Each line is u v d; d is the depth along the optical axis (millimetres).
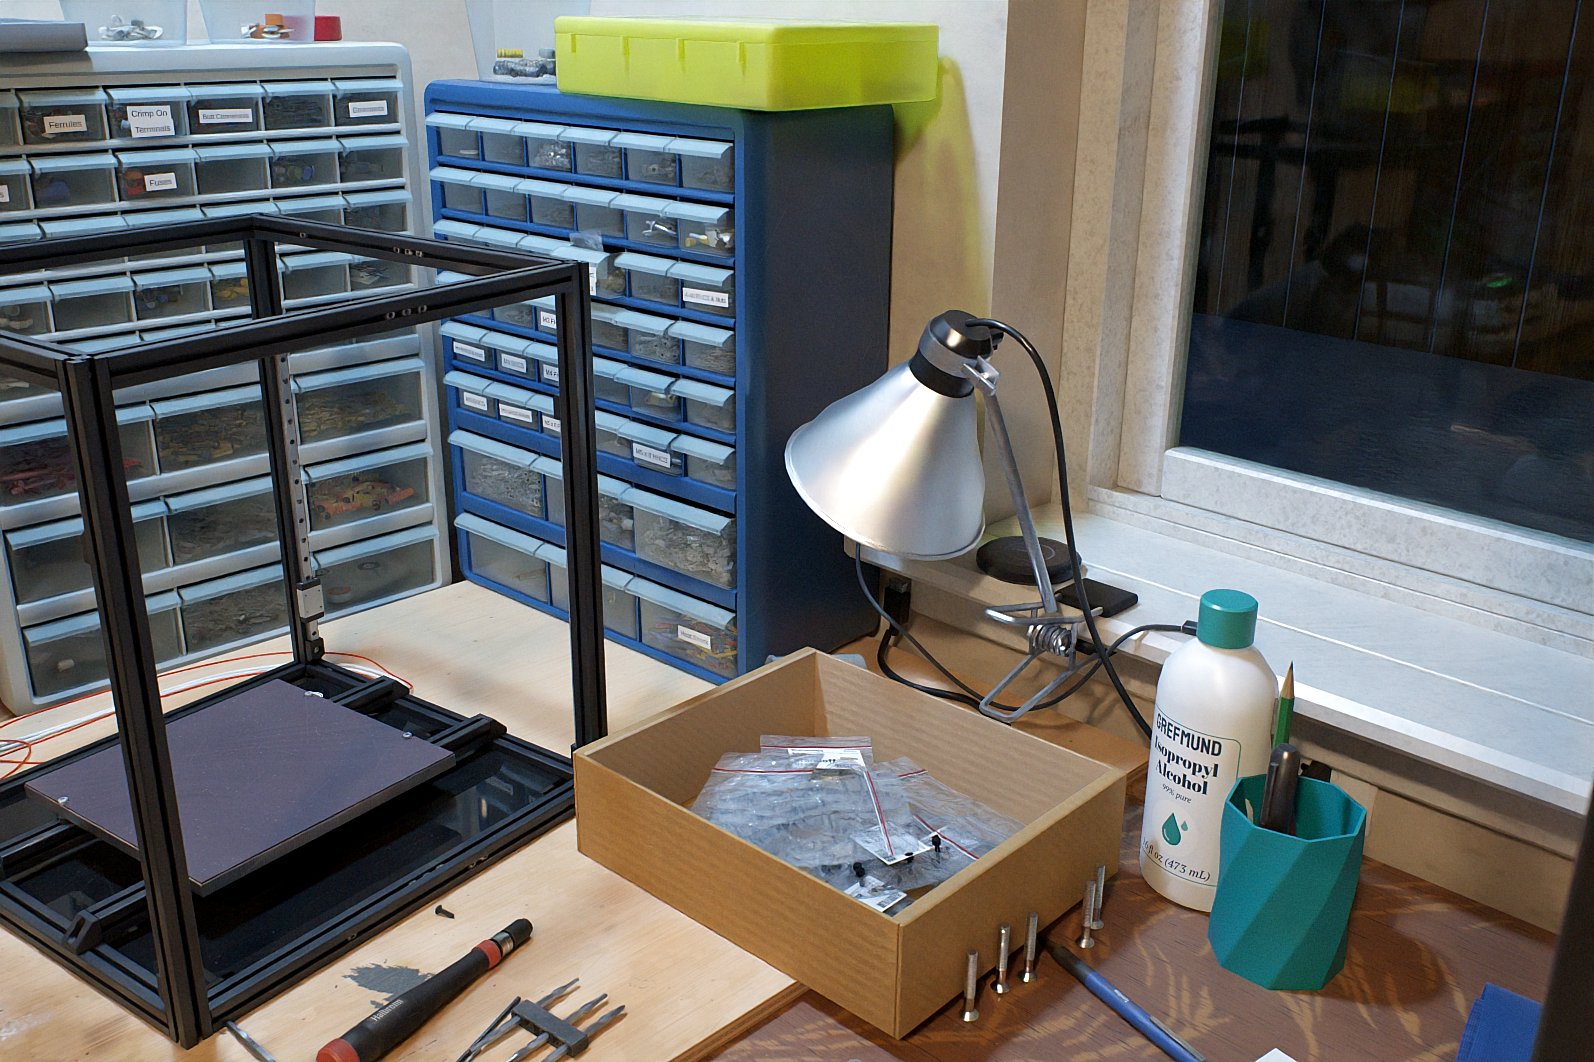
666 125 1007
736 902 810
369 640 1194
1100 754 1030
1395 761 910
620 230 1106
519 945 818
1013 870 793
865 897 821
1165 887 881
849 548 1112
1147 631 945
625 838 868
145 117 1030
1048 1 1020
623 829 867
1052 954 827
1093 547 1085
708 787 972
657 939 825
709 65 952
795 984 792
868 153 1059
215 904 836
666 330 1093
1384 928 863
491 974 794
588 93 1046
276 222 984
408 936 825
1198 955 837
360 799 879
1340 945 812
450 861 868
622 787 857
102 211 1030
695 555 1104
